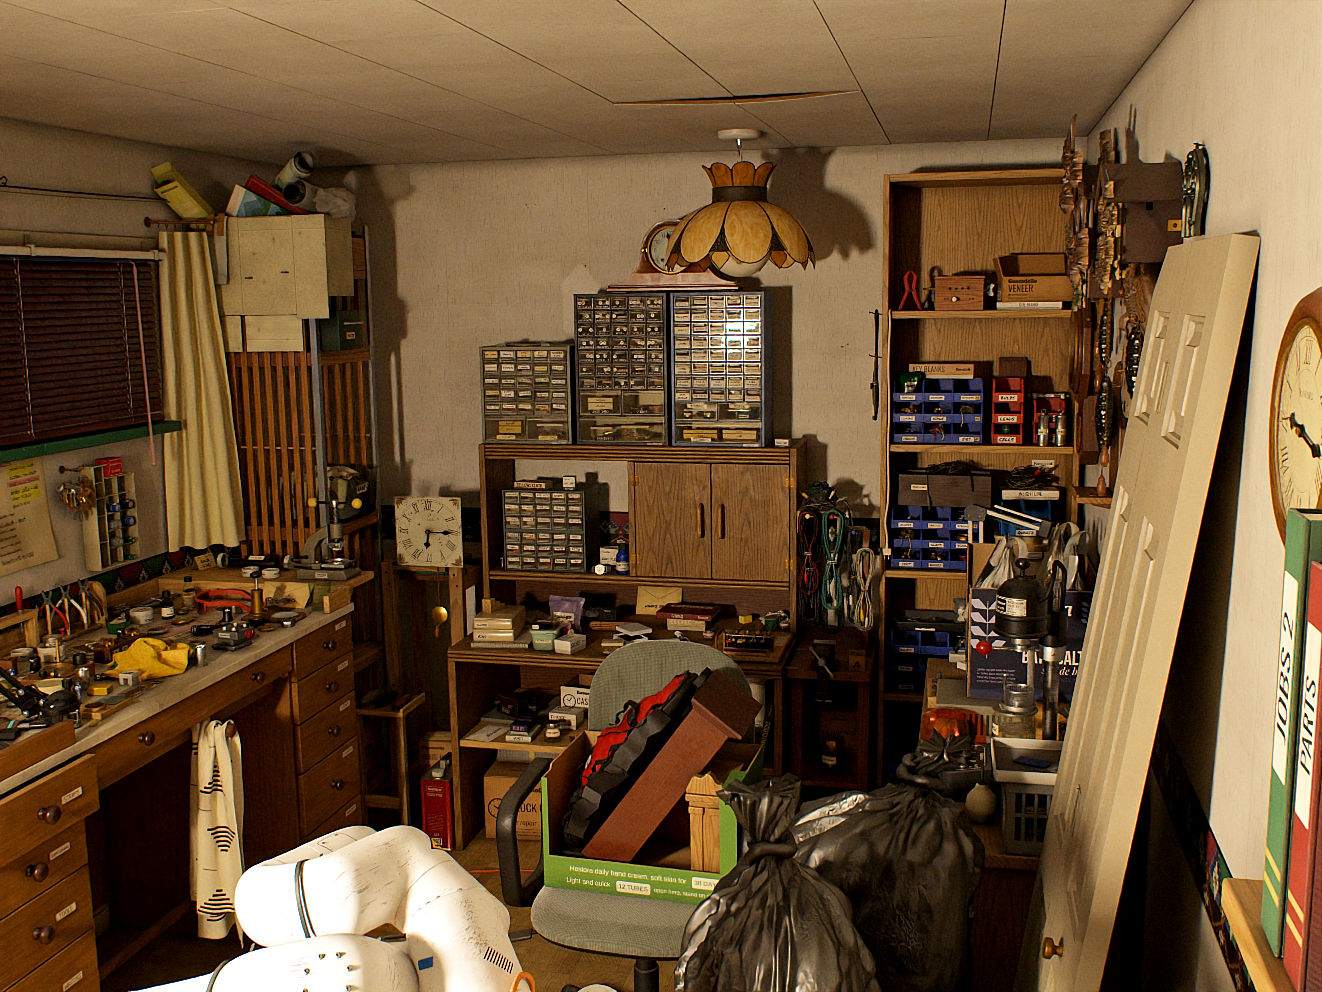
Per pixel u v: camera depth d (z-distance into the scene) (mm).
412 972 1003
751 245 3578
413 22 2187
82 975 2609
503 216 4479
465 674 4176
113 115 3219
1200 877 1887
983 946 2529
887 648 4251
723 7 2112
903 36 2374
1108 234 2302
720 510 4112
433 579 4301
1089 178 2654
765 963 1844
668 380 4170
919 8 2138
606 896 2803
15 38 2252
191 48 2377
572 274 4453
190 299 3910
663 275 4133
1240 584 1666
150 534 3855
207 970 3452
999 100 3207
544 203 4438
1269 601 1506
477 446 4632
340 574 3776
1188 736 2018
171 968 3464
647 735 2732
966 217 4082
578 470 4557
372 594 4460
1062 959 1927
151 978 3413
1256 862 1537
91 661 3043
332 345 3988
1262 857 1507
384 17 2144
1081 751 2107
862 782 3933
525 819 4247
